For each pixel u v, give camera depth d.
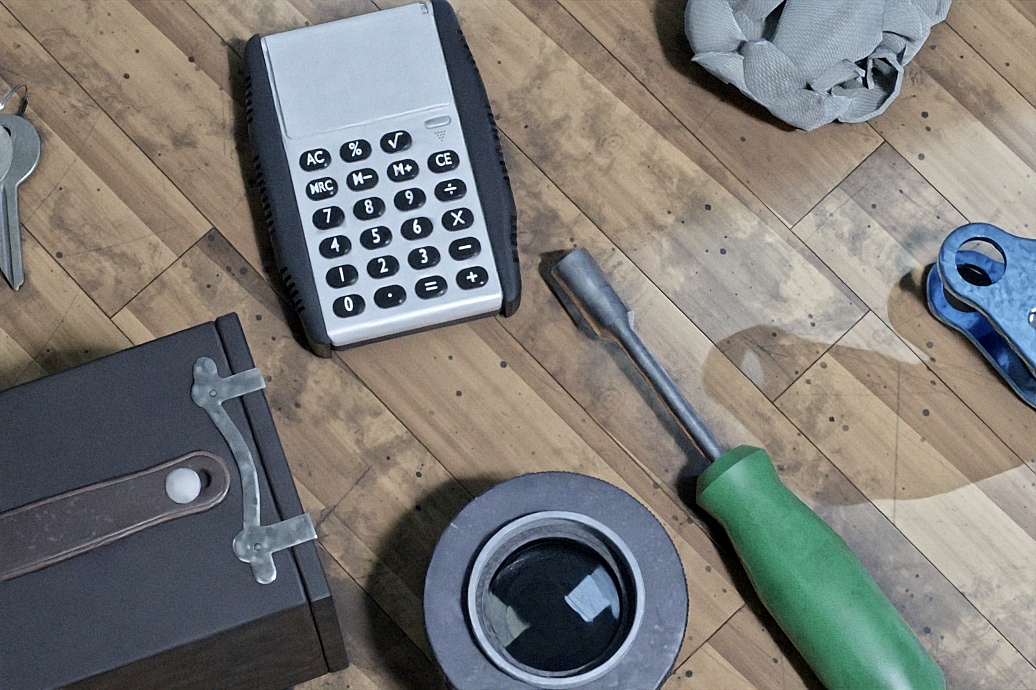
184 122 0.869
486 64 0.877
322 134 0.854
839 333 0.854
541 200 0.864
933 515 0.839
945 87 0.878
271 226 0.845
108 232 0.859
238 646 0.735
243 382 0.729
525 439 0.843
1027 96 0.878
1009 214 0.866
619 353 0.851
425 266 0.842
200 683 0.766
